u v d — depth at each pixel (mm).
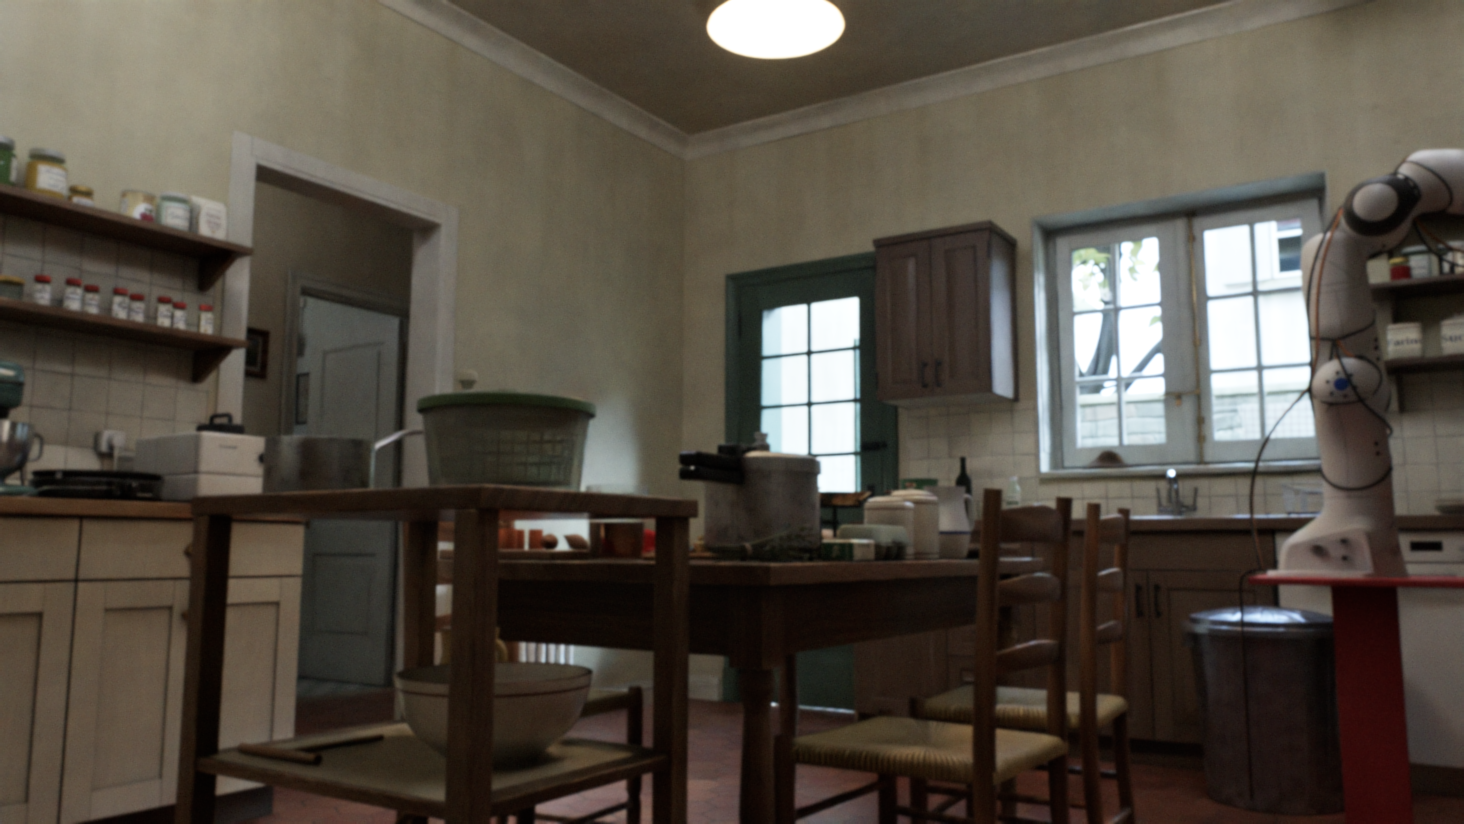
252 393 5365
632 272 5639
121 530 2811
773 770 1870
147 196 3373
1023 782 3668
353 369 6551
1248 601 3787
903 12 4608
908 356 4859
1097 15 4627
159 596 2884
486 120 4812
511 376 4842
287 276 5569
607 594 1949
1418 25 4206
